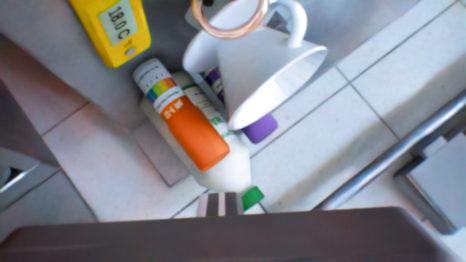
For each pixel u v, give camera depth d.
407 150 0.582
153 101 0.470
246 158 0.530
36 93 0.666
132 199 0.630
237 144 0.525
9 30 0.307
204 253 0.093
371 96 0.647
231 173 0.516
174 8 0.424
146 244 0.098
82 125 0.654
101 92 0.469
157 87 0.466
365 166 0.627
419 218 0.611
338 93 0.649
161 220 0.109
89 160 0.644
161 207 0.627
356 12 0.651
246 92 0.396
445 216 0.560
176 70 0.548
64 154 0.647
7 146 0.495
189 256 0.092
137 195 0.631
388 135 0.635
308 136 0.639
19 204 0.619
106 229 0.106
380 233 0.098
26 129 0.608
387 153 0.582
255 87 0.391
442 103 0.641
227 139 0.521
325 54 0.441
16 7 0.294
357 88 0.650
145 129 0.629
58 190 0.621
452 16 0.666
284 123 0.644
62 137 0.652
